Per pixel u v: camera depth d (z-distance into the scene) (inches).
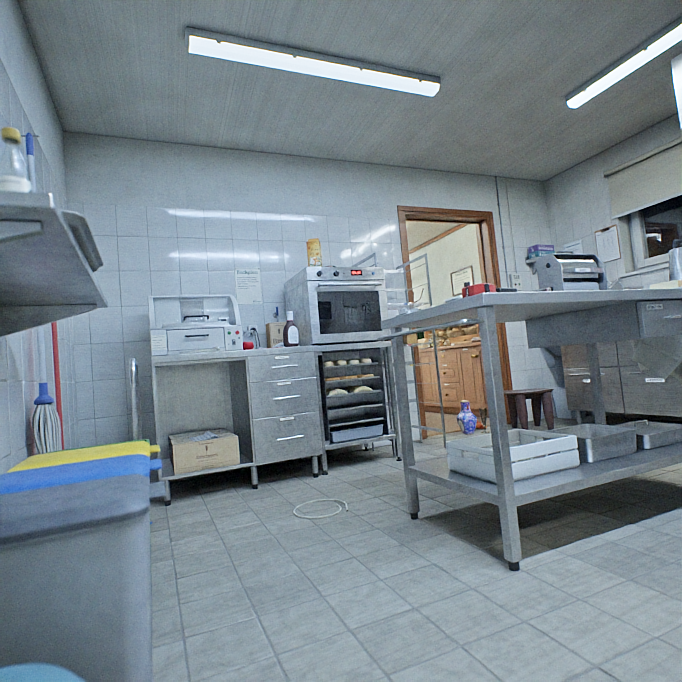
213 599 56.70
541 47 106.24
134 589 26.94
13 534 24.44
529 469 65.01
